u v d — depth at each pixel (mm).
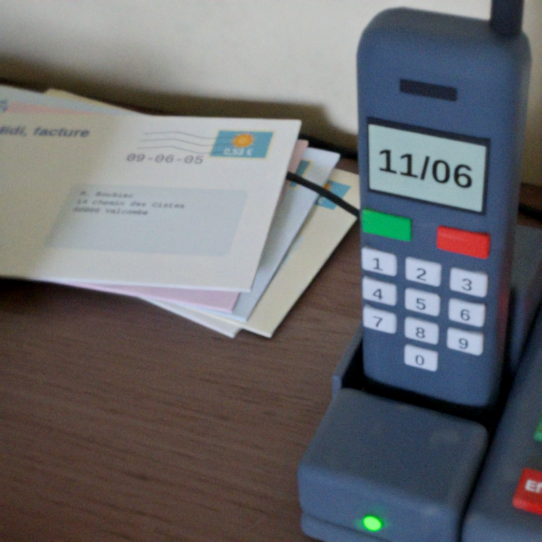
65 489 378
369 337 354
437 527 323
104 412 406
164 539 361
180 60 550
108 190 485
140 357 428
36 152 509
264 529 363
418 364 348
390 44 281
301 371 420
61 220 473
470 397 353
